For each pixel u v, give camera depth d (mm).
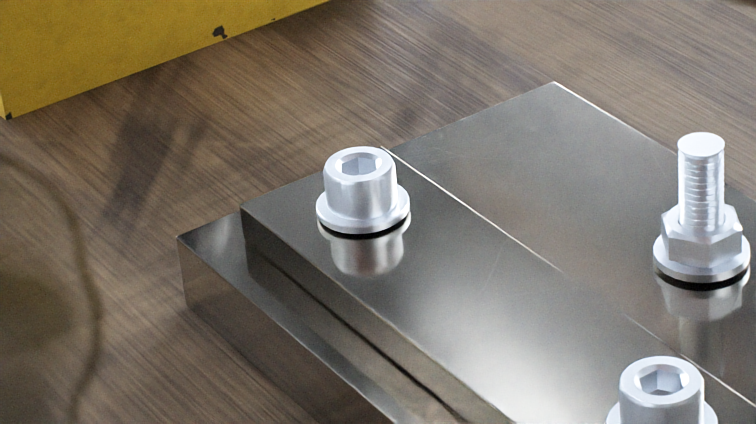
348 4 550
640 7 536
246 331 421
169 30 529
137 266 457
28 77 513
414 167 449
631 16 532
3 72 509
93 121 511
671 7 535
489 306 391
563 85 507
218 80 522
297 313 409
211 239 433
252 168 487
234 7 537
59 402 420
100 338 436
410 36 533
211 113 509
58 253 464
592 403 365
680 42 520
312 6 550
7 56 507
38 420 416
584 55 518
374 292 397
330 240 413
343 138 495
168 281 452
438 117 499
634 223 425
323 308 410
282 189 430
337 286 402
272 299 414
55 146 502
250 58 530
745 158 474
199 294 435
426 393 385
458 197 438
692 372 352
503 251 405
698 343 391
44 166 495
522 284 396
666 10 534
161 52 531
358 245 411
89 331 439
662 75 507
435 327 387
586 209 431
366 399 386
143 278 454
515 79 511
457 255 405
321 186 430
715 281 405
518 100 469
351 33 537
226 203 476
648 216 427
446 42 529
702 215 404
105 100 519
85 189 485
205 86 520
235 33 541
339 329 404
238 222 437
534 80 510
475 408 372
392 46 529
